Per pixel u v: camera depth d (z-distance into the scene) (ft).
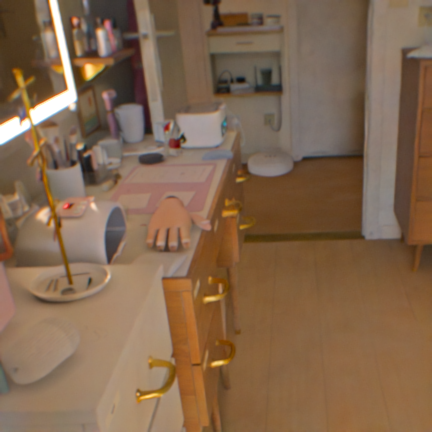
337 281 9.011
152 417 3.079
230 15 13.220
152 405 3.032
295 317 8.115
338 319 8.026
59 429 2.239
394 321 7.926
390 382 6.759
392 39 8.805
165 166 5.423
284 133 14.582
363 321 7.955
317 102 14.392
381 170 9.801
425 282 8.874
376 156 9.646
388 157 9.691
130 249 3.798
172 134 5.621
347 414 6.299
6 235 2.465
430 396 6.511
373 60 8.917
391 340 7.523
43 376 2.308
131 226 4.152
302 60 13.918
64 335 2.347
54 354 2.297
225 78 13.951
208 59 12.968
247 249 10.189
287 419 6.265
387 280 8.978
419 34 8.768
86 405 2.195
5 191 4.382
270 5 13.173
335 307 8.315
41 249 3.440
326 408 6.399
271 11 13.233
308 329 7.829
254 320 8.086
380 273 9.193
